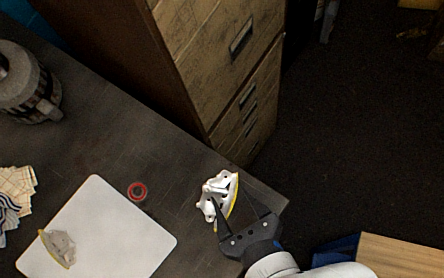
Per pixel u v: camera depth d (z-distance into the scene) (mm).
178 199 737
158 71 607
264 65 948
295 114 1595
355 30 1625
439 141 1587
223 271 727
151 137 747
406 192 1570
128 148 745
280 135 1588
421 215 1563
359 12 1631
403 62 1614
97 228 730
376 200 1567
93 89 754
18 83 633
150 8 446
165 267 727
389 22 1628
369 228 1558
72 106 752
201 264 728
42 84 672
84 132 748
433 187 1572
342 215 1562
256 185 740
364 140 1587
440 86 1606
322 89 1604
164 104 799
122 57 662
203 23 571
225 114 912
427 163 1580
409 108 1598
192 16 533
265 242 445
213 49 650
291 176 1575
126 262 725
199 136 882
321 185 1572
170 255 729
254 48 818
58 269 723
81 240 728
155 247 727
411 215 1562
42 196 737
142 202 737
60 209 736
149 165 743
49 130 748
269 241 448
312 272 335
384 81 1607
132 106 752
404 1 1596
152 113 751
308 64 1612
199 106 742
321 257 1399
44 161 743
